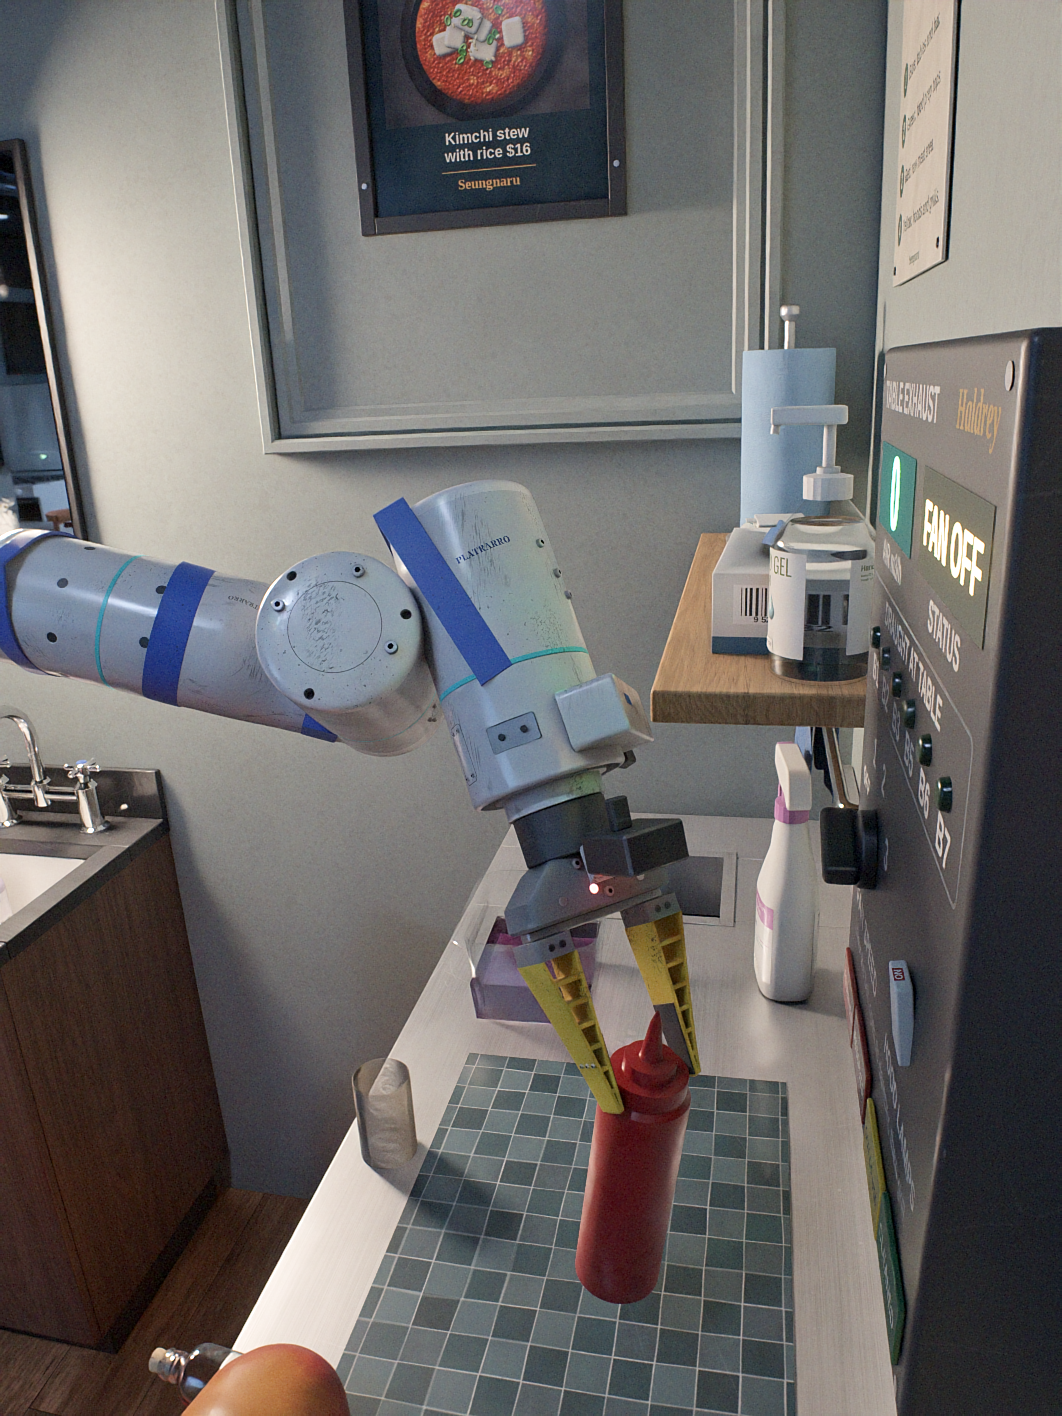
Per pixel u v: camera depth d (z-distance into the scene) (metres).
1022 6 0.559
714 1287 0.730
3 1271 1.556
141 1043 1.695
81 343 1.510
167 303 1.463
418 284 1.381
